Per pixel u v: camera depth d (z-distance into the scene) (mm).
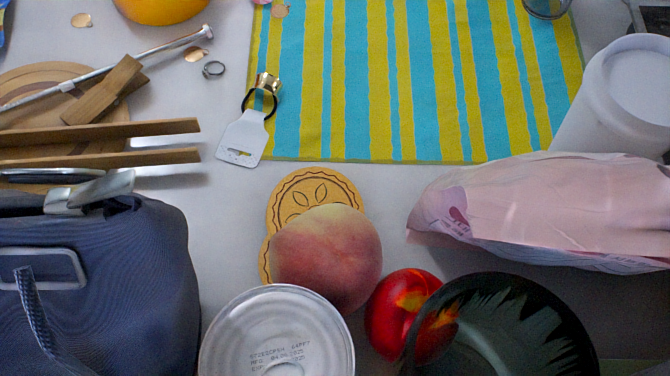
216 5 590
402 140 518
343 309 382
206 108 529
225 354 319
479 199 232
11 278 226
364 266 378
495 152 514
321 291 370
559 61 566
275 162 504
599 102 396
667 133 381
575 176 241
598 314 448
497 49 570
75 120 496
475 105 538
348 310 386
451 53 567
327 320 329
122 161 475
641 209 217
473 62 562
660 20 538
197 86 541
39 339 217
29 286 211
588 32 586
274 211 456
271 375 315
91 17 577
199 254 462
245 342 323
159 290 244
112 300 237
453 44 572
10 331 245
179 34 570
